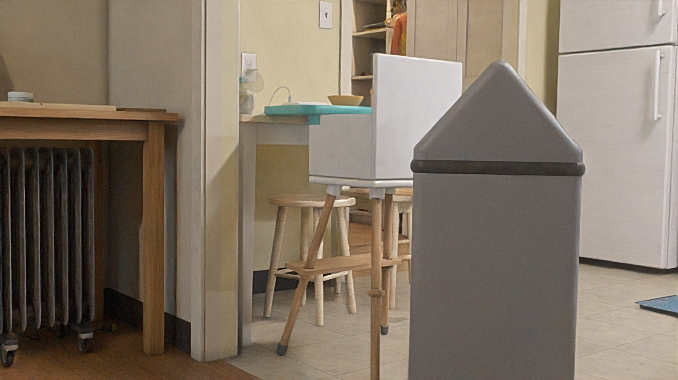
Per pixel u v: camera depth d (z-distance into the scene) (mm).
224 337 2275
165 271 2432
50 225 2256
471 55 4634
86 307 2365
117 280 2747
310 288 3354
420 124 2107
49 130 2075
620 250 3941
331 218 3379
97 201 2661
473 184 1655
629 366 2258
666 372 2204
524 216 1647
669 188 3763
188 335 2313
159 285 2294
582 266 4060
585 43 4067
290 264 2292
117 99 2698
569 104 4156
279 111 2265
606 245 4004
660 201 3762
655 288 3476
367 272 3777
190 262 2294
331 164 2155
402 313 2900
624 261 3925
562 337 1654
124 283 2697
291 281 3328
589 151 4067
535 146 1634
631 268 4019
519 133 1636
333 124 2142
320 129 2190
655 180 3779
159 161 2269
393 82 2033
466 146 1651
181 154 2320
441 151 1658
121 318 2721
